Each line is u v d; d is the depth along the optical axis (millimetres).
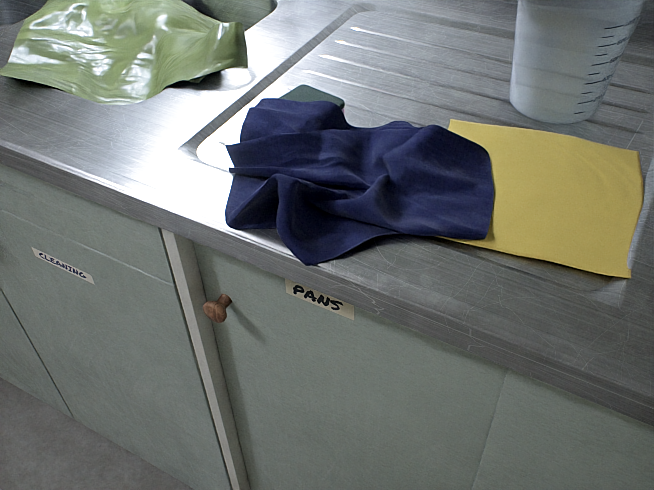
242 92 761
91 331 978
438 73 794
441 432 701
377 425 763
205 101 748
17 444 1428
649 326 491
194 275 742
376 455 812
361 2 938
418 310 516
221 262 708
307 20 899
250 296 723
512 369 504
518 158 657
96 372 1087
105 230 749
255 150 644
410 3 930
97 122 721
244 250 587
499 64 806
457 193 612
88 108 743
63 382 1219
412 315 524
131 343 928
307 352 737
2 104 753
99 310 910
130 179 642
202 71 764
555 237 570
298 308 688
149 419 1103
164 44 844
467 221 581
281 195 553
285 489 1050
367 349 671
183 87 773
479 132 692
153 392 1010
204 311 740
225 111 732
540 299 514
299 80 791
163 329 843
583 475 598
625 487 578
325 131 650
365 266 545
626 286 521
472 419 656
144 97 835
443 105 736
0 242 934
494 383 600
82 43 883
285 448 944
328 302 652
